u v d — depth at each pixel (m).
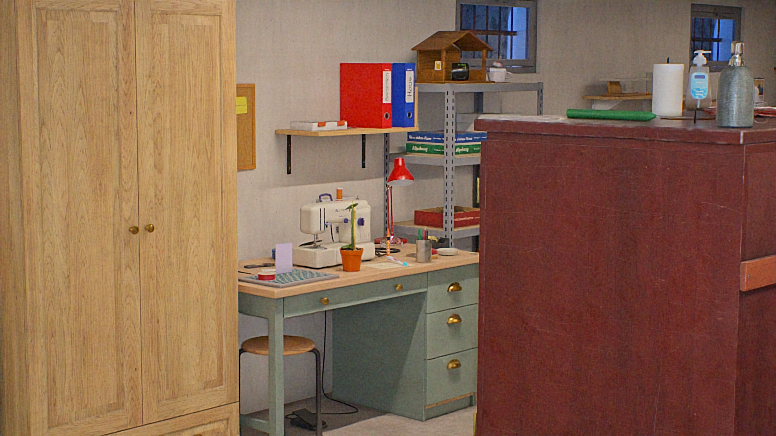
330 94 6.298
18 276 4.494
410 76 6.280
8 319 4.567
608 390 2.840
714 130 2.594
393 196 6.708
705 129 2.608
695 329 2.677
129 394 4.839
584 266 2.855
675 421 2.729
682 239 2.679
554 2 7.609
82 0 4.532
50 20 4.445
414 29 6.712
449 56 6.689
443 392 6.023
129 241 4.775
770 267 2.665
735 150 2.578
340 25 6.307
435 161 6.383
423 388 5.941
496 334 3.046
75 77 4.540
